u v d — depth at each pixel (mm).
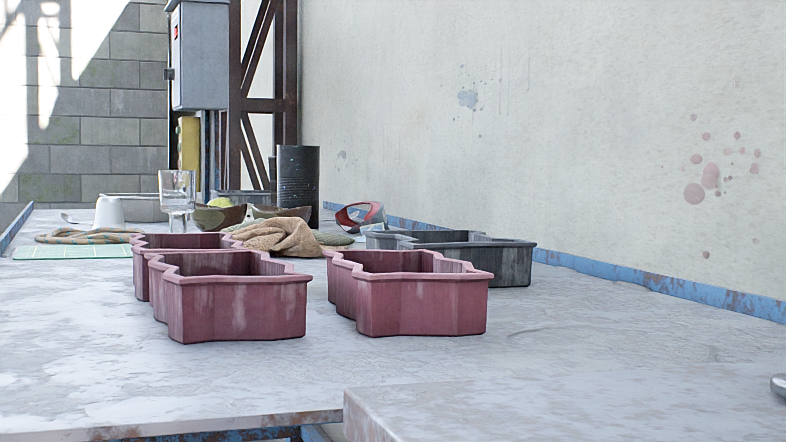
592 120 1613
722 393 571
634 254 1495
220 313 945
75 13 6675
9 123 6598
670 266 1405
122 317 1078
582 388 577
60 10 6644
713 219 1310
